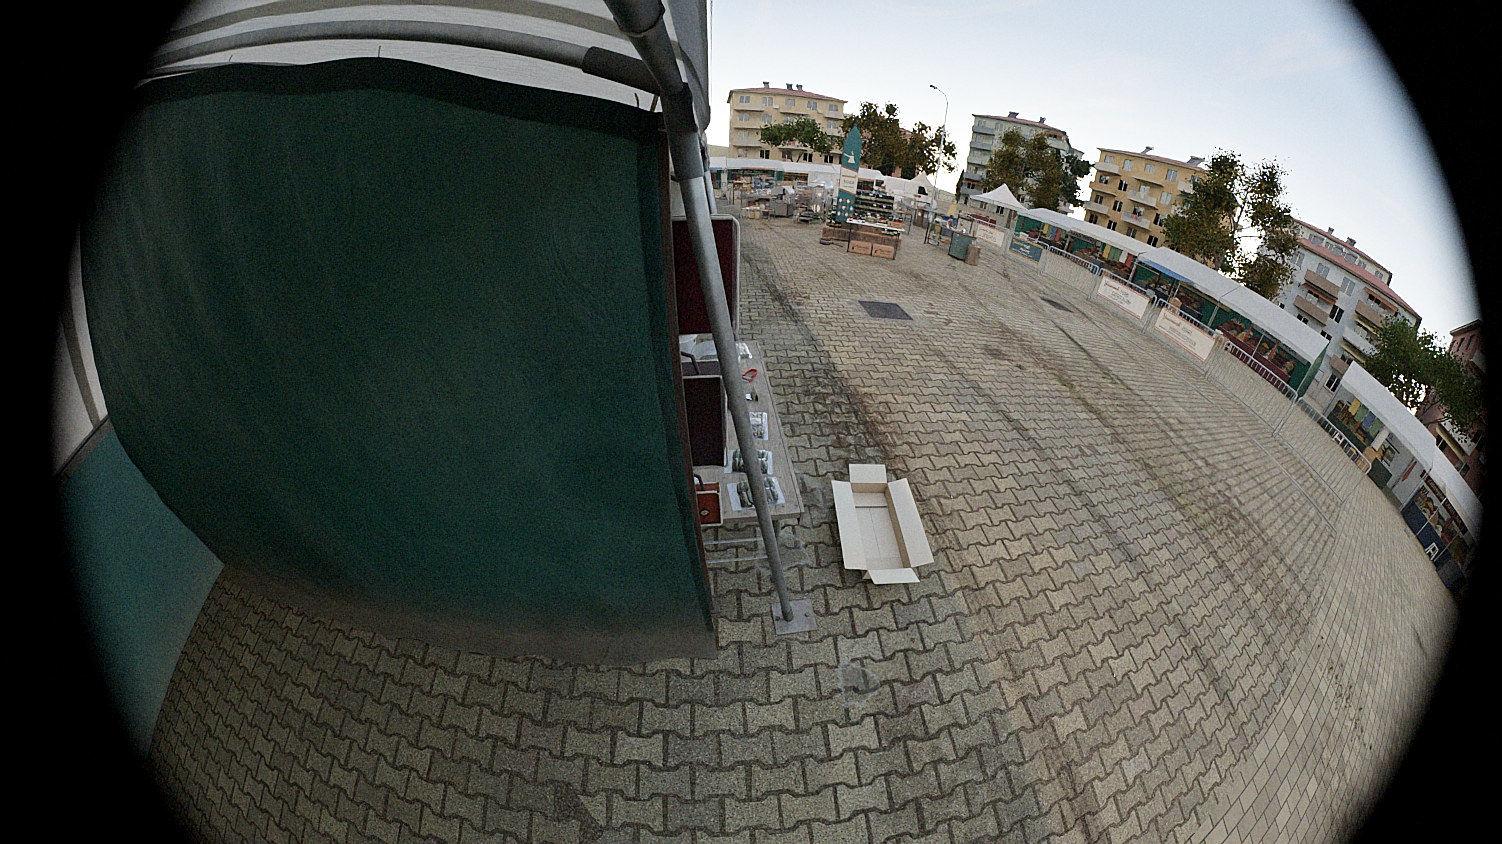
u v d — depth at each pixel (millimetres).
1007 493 2396
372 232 392
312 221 321
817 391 3310
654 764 1095
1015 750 1087
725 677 1437
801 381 3430
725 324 699
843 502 2160
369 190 347
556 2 207
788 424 2913
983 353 4293
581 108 399
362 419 598
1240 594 1393
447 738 944
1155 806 621
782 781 1081
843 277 6427
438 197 414
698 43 181
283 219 295
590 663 1404
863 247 8220
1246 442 3168
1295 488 2262
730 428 1861
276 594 1037
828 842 872
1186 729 862
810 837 892
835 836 891
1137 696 1127
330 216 336
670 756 1131
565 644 1446
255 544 801
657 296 611
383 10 160
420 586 1123
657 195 499
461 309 536
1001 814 865
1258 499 2184
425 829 576
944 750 1146
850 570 1919
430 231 439
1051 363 4322
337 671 933
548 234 497
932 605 1743
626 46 337
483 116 363
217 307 272
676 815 936
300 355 450
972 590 1803
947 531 2135
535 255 512
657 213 517
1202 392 4431
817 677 1455
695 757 1140
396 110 292
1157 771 761
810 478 2465
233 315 318
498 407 664
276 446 578
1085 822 715
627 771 1053
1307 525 1703
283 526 786
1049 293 7999
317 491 723
